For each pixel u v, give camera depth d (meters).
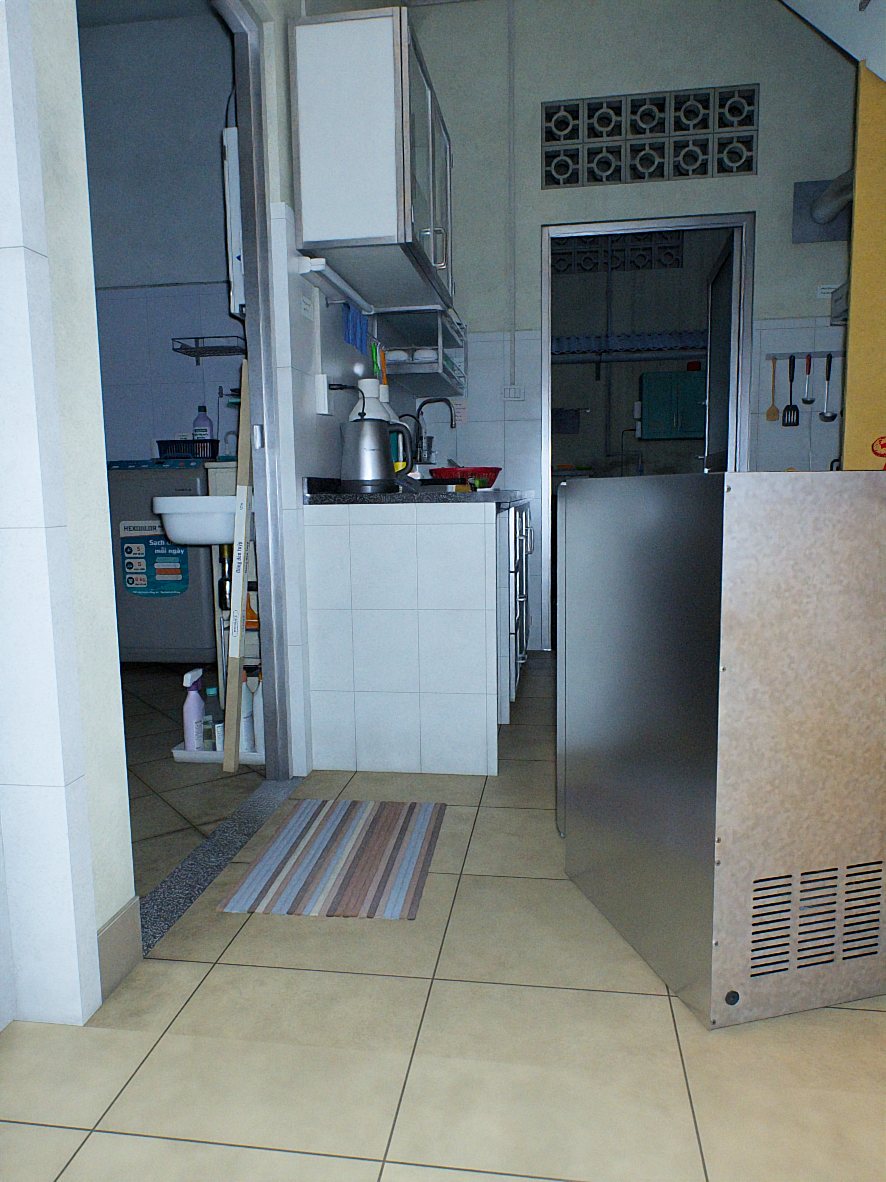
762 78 3.900
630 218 4.063
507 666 2.982
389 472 2.490
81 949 1.327
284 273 2.308
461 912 1.671
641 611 1.418
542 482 4.315
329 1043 1.280
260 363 2.301
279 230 2.295
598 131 4.062
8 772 1.292
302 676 2.450
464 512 2.380
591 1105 1.142
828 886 1.386
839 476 1.219
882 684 1.283
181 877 1.845
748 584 1.201
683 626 1.291
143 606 4.017
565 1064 1.224
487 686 2.434
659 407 6.214
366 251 2.457
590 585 1.611
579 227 4.130
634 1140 1.079
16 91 1.165
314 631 2.492
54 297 1.266
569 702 1.738
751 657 1.216
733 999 1.279
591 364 6.536
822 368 4.009
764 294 4.017
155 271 4.448
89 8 4.167
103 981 1.391
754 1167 1.033
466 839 2.021
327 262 2.568
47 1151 1.077
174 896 1.758
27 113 1.189
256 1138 1.093
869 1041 1.264
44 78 1.240
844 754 1.280
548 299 4.196
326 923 1.637
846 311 3.332
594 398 6.565
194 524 2.550
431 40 4.095
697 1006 1.304
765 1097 1.152
